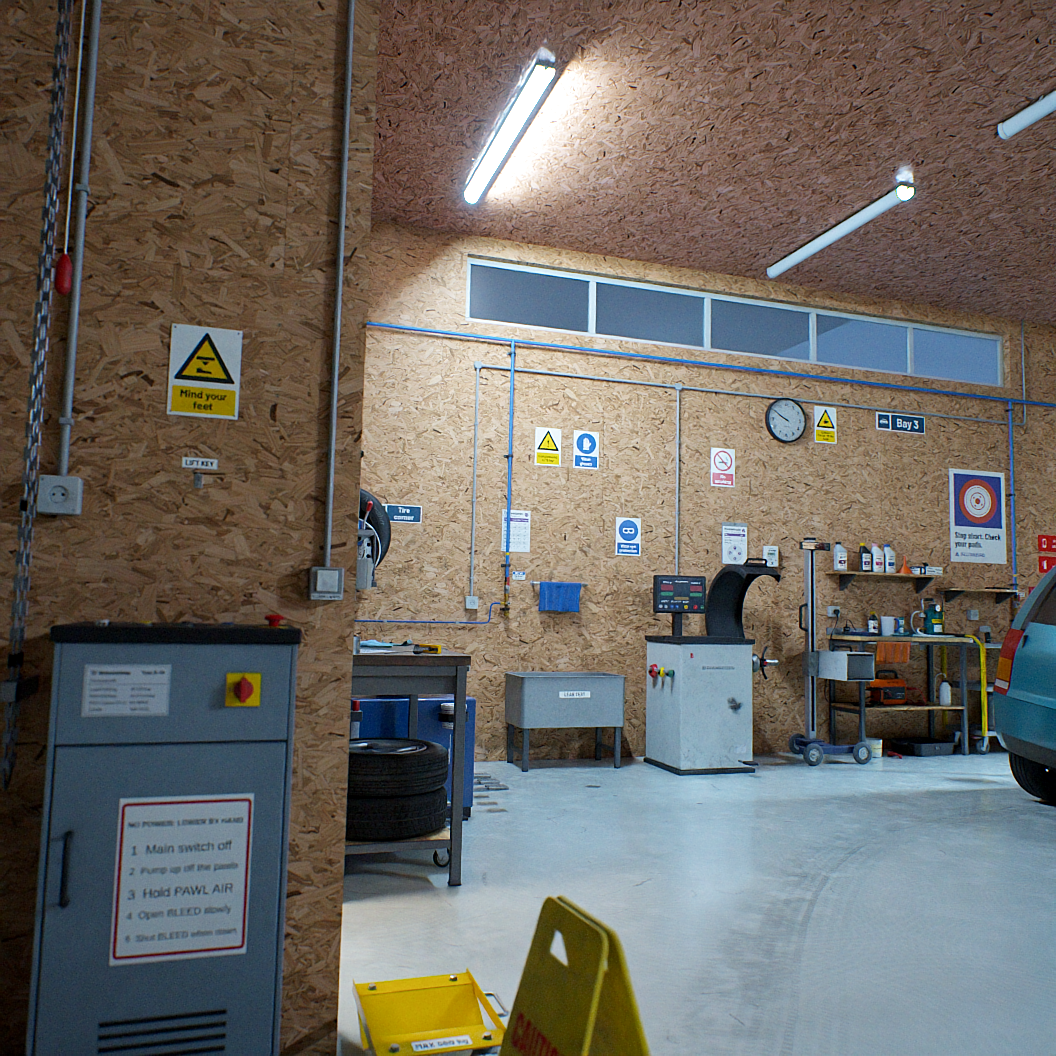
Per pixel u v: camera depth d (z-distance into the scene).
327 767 2.187
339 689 2.211
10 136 2.080
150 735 1.715
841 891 3.520
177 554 2.120
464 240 6.540
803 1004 2.493
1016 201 5.833
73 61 2.136
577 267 6.805
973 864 3.950
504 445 6.508
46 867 1.655
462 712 3.544
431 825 3.721
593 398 6.759
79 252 2.085
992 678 7.718
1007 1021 2.417
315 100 2.311
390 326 6.264
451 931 2.989
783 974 2.697
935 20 4.082
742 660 6.138
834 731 7.136
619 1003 1.324
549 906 1.443
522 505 6.514
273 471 2.204
